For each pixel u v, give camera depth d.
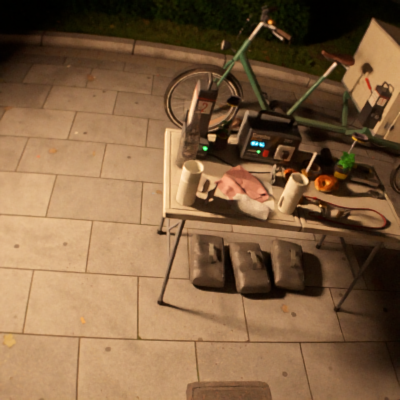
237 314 2.378
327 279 2.789
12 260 2.042
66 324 1.962
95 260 2.248
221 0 4.162
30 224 2.220
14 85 2.920
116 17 3.999
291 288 2.570
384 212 2.189
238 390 2.097
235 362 2.190
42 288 2.022
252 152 2.001
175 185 1.768
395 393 2.419
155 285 2.298
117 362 1.952
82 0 3.742
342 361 2.431
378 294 2.875
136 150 2.915
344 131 3.509
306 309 2.574
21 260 2.065
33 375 1.744
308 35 5.470
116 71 3.498
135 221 2.519
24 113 2.756
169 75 3.731
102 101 3.147
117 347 1.999
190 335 2.192
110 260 2.286
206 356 2.152
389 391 2.413
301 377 2.273
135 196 2.642
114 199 2.564
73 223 2.340
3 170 2.372
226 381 2.103
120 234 2.418
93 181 2.592
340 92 4.650
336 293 2.741
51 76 3.149
